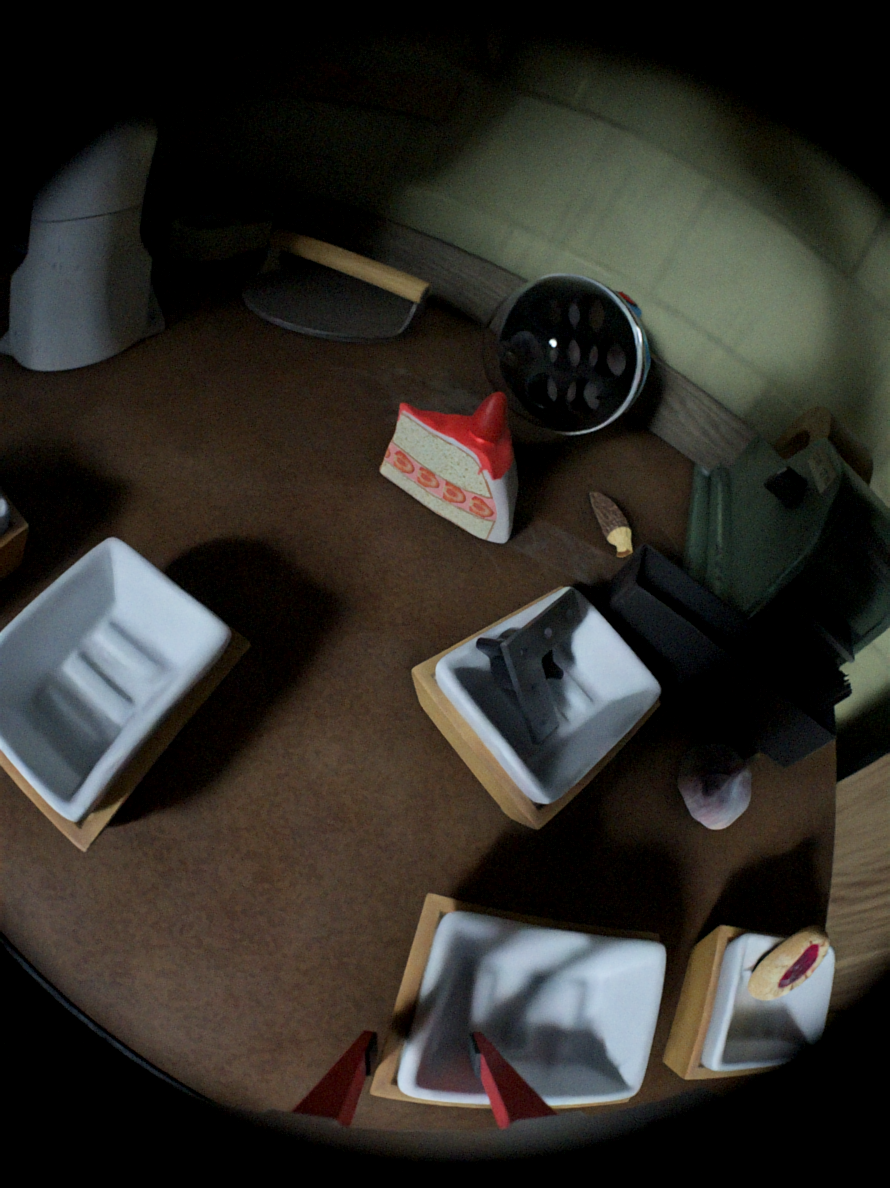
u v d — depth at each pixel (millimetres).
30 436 274
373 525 346
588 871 247
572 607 274
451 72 431
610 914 234
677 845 275
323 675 267
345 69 442
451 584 340
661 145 415
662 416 626
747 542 429
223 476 323
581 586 388
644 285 555
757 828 304
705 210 452
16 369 303
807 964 183
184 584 265
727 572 427
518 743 258
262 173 626
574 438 536
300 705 251
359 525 342
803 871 292
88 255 266
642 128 409
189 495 302
